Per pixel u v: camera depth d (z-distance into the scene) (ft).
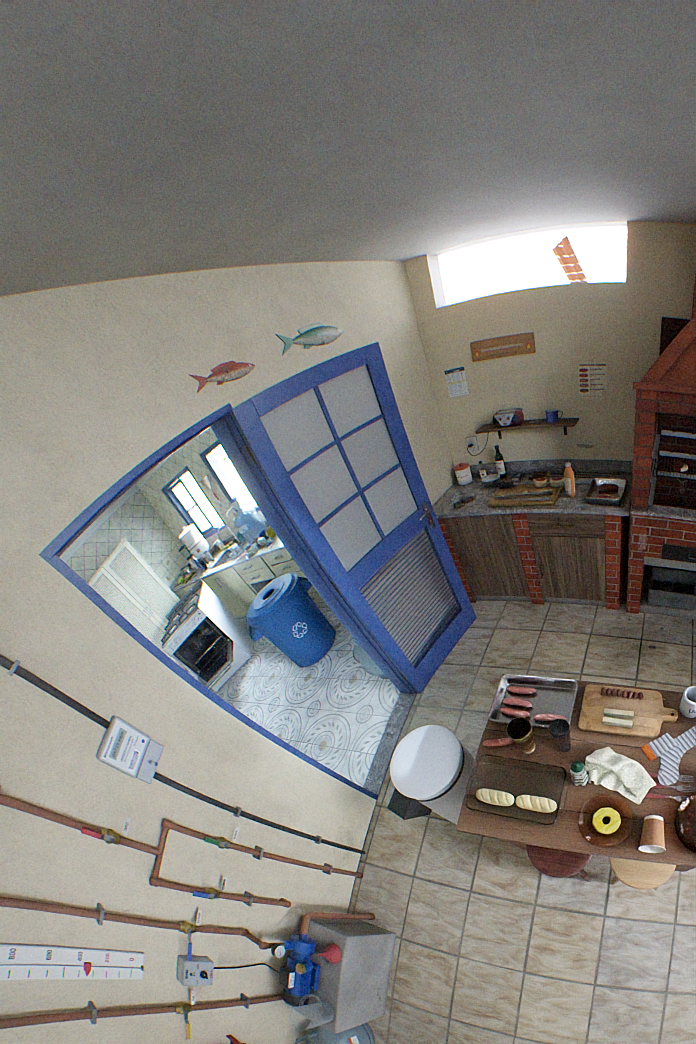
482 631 8.384
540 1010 5.119
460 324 3.288
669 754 4.307
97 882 0.994
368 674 7.908
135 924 1.327
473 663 7.967
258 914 3.453
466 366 4.254
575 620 8.500
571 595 8.345
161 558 5.789
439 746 4.573
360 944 4.447
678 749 4.347
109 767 1.281
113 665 1.214
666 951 5.566
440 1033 4.823
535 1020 5.041
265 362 1.281
